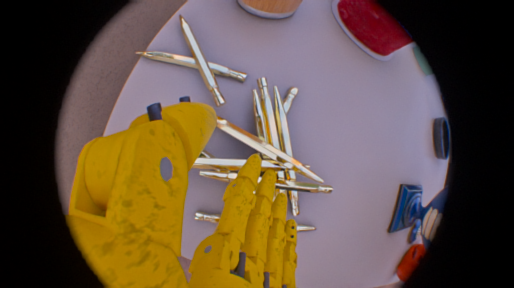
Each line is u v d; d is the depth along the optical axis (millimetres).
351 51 200
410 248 247
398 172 223
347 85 201
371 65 206
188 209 184
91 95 434
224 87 182
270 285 71
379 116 211
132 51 544
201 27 173
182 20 156
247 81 185
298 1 146
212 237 69
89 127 499
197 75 177
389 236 231
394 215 223
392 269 247
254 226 97
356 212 213
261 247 86
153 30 583
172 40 170
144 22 482
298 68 191
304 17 189
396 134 218
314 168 200
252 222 100
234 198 92
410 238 236
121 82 595
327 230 208
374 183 215
